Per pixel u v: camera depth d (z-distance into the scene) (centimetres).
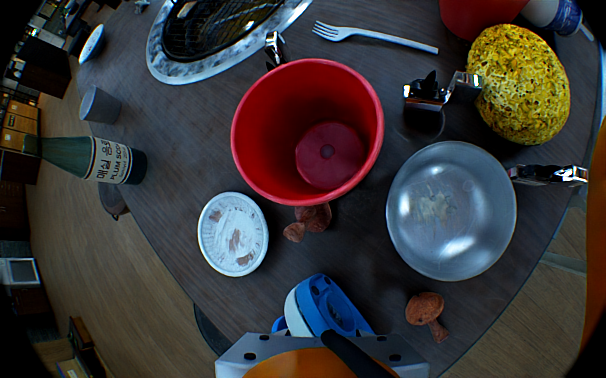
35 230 243.0
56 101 249.9
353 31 24.5
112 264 140.1
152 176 33.0
